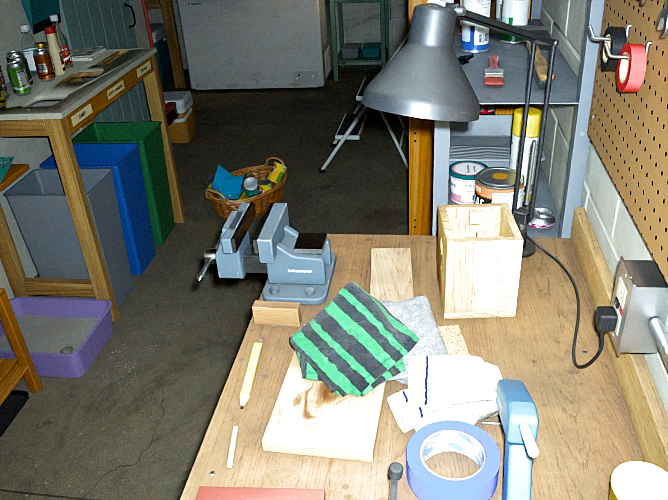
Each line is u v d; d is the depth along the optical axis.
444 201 1.337
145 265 3.020
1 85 2.274
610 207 1.103
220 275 1.209
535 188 1.197
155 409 2.231
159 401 2.264
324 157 4.045
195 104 5.122
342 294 0.996
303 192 3.634
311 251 1.164
